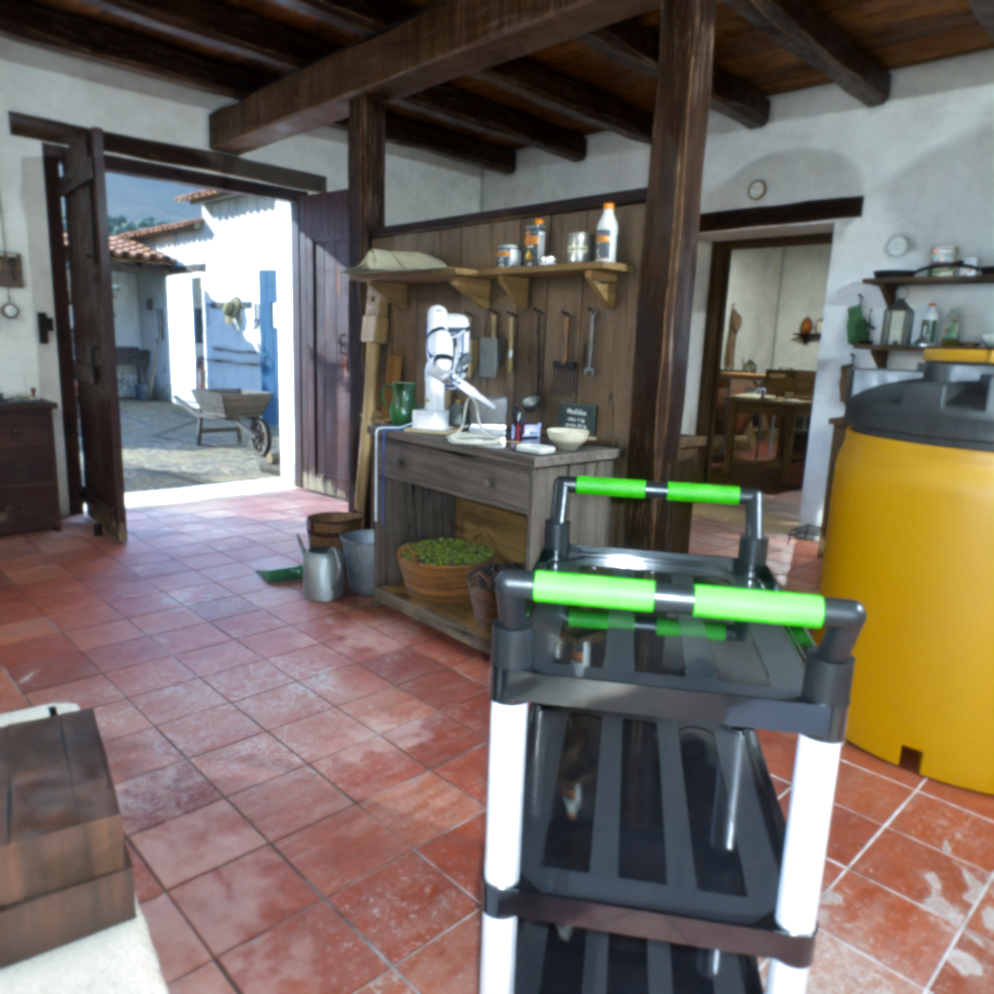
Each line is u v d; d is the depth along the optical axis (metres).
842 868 1.835
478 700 2.621
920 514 2.179
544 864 1.096
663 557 1.541
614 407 2.964
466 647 3.073
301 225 5.647
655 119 2.623
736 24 3.892
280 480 6.430
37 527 4.470
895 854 1.894
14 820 0.922
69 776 1.018
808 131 4.802
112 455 4.243
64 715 1.174
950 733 2.190
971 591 2.109
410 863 1.793
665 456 2.796
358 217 4.028
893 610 2.268
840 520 2.484
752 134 5.064
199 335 14.363
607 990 1.263
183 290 12.726
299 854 1.809
